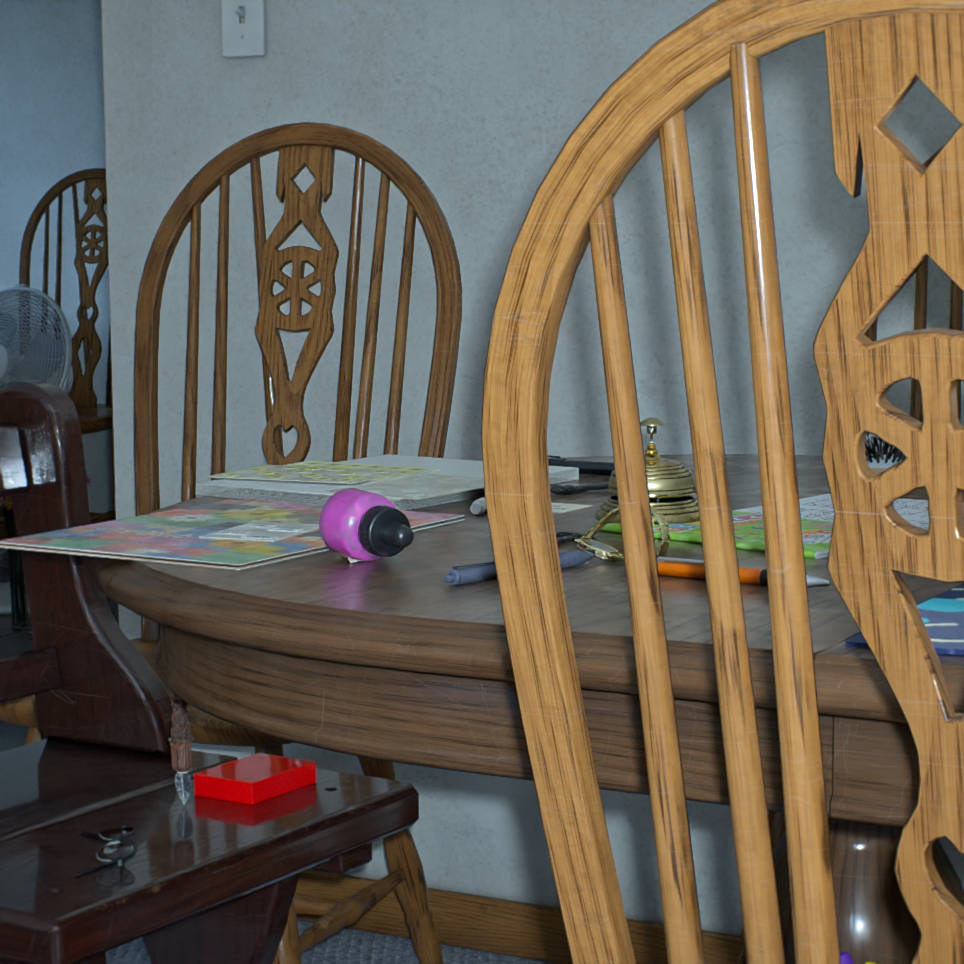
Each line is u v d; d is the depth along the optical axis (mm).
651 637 1103
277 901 2202
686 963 1140
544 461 1124
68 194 6804
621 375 1074
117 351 3410
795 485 1014
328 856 2073
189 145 3309
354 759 3283
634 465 1084
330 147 3032
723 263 2931
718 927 3034
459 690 1516
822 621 1460
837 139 984
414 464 2255
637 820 3075
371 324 2990
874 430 1015
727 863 3017
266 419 3295
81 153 6765
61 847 1981
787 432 1010
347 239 3197
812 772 1023
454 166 3104
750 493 2095
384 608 1523
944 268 976
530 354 1096
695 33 1003
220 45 3265
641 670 1109
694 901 1136
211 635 1586
